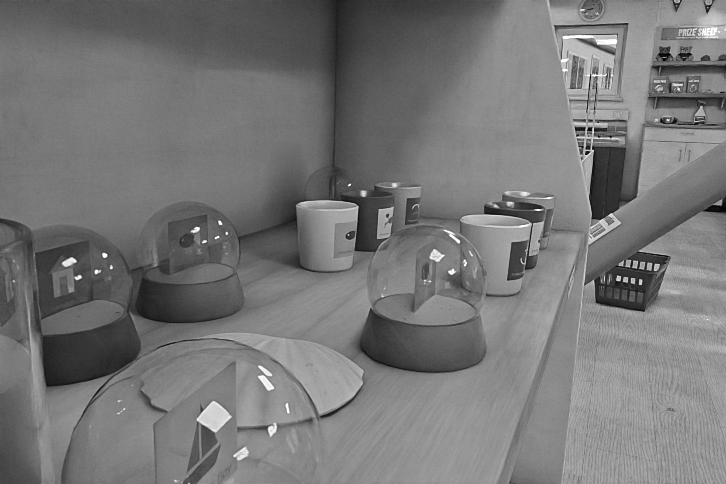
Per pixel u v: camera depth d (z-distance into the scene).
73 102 0.409
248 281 0.448
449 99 0.715
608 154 5.066
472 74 0.699
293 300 0.406
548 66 0.666
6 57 0.361
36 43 0.379
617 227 0.827
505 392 0.278
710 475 1.624
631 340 2.608
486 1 0.679
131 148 0.461
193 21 0.511
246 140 0.602
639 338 2.635
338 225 0.469
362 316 0.377
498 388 0.282
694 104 6.671
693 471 1.640
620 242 0.825
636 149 6.993
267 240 0.592
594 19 6.878
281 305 0.394
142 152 0.473
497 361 0.313
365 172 0.774
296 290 0.428
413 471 0.214
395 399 0.268
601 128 6.784
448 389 0.280
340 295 0.419
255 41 0.598
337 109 0.774
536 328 0.364
